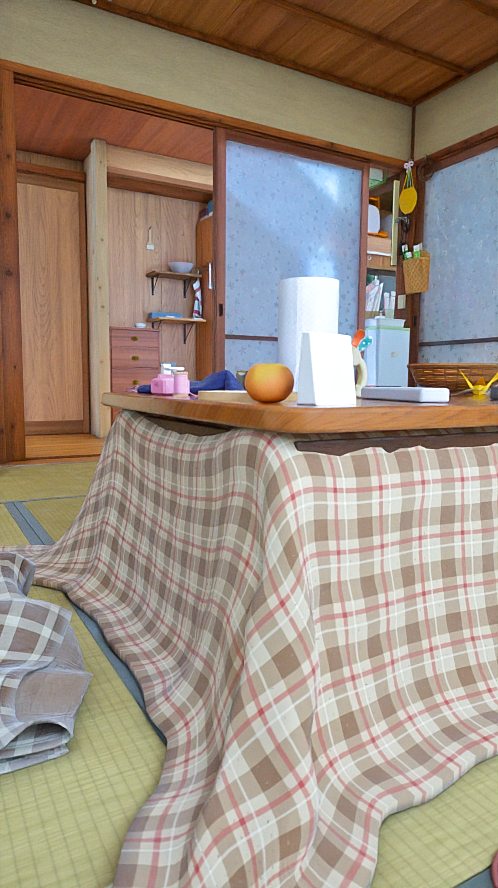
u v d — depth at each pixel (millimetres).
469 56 3419
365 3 2950
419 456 739
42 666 730
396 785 591
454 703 722
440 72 3599
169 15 3063
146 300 4765
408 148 4015
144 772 633
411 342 4128
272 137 3528
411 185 4036
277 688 581
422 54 3383
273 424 635
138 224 4670
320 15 3037
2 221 2849
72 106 3520
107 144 4078
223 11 3025
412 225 4039
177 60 3187
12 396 2952
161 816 545
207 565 800
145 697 755
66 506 1948
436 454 756
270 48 3358
